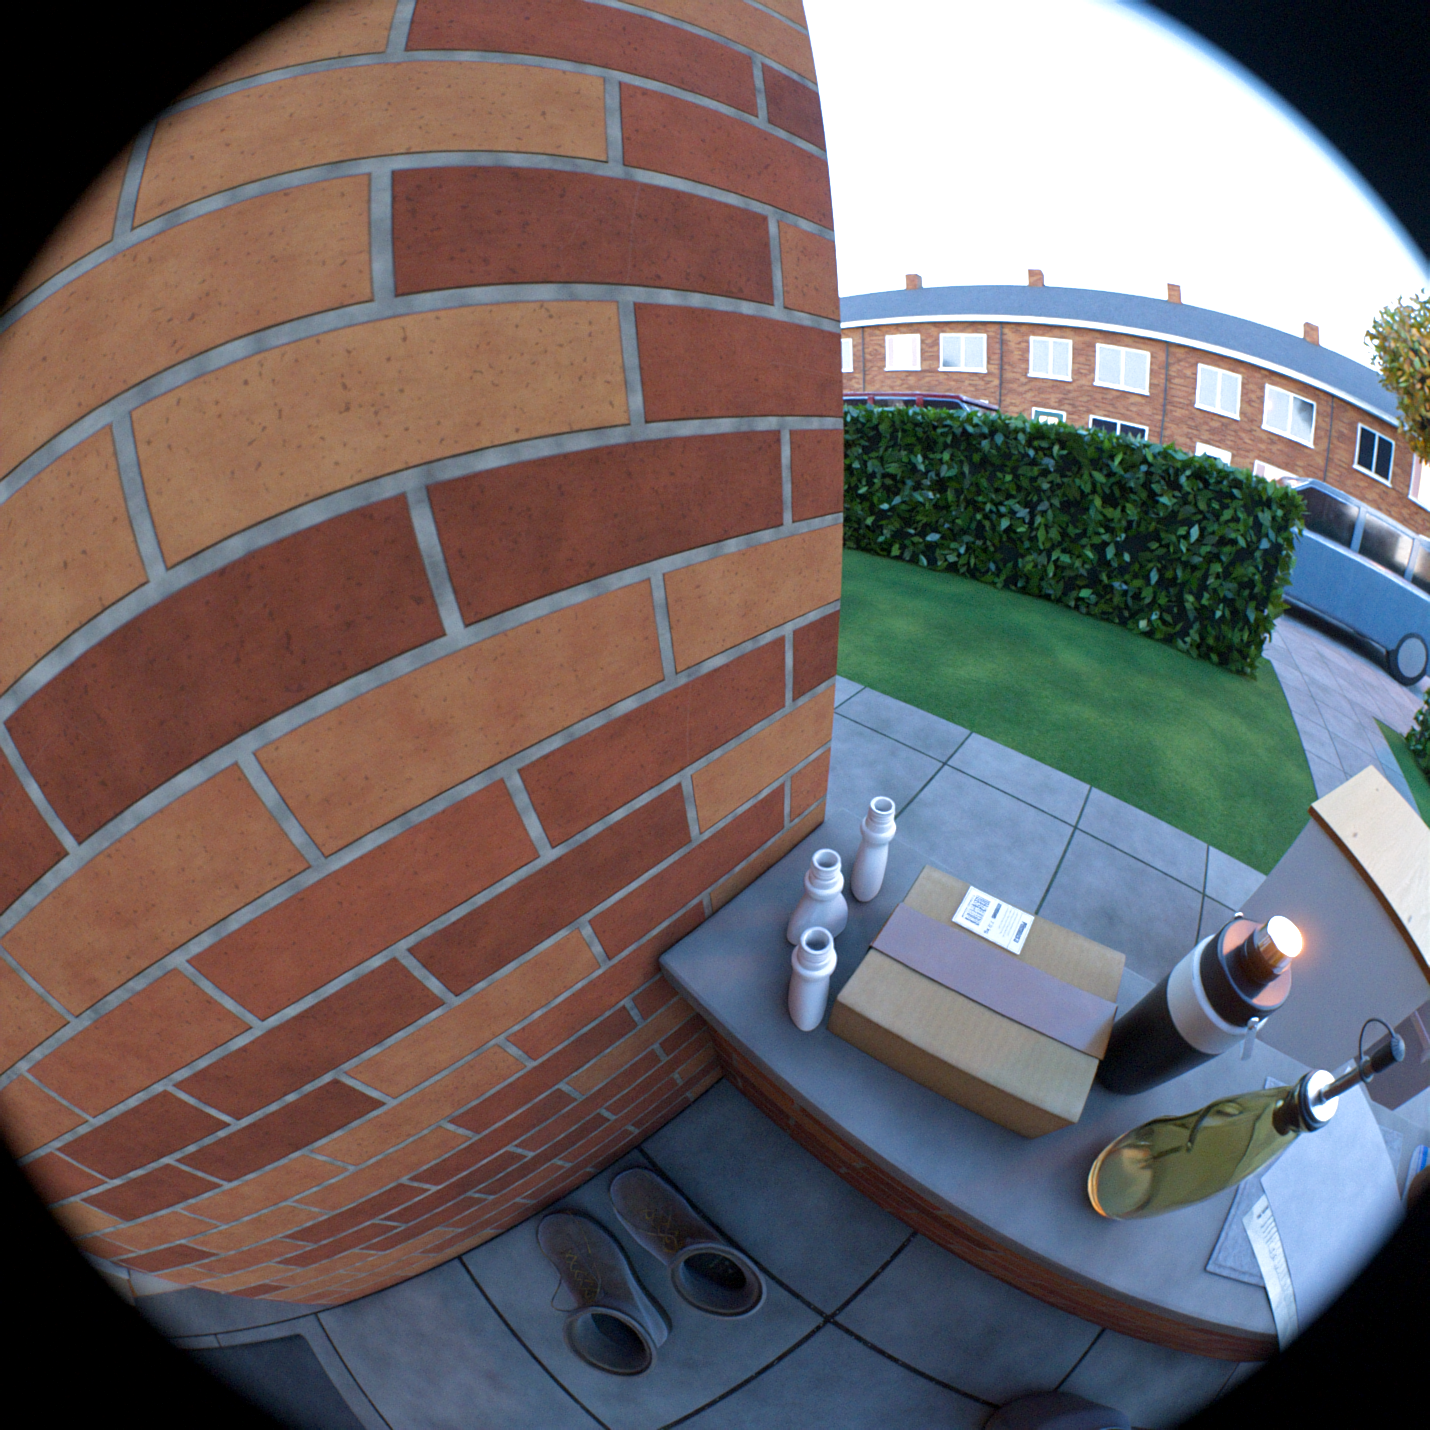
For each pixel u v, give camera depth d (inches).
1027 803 49.48
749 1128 25.99
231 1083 5.54
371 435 5.19
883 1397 7.59
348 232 3.09
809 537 13.15
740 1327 13.62
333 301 3.65
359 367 4.52
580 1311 10.91
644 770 12.25
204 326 2.38
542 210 4.79
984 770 54.90
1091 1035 9.18
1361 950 9.69
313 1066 7.44
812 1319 13.79
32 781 2.02
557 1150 17.86
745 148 5.90
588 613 9.36
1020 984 11.03
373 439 5.24
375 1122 9.28
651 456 8.78
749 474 10.70
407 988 9.15
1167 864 38.59
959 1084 9.92
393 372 4.93
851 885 17.80
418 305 4.59
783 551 12.63
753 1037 13.39
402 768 7.68
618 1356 9.56
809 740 17.60
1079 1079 8.32
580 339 6.65
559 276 5.75
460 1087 11.53
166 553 3.48
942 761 57.00
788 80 4.87
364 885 7.72
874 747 60.34
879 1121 10.65
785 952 15.96
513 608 8.18
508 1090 13.31
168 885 4.48
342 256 3.29
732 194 6.55
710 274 7.46
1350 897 11.62
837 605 15.47
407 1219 11.56
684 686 12.08
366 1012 8.40
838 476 12.95
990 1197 7.93
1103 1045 8.82
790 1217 20.31
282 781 6.01
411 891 8.58
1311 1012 12.25
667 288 7.10
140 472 2.67
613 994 15.37
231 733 5.11
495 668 8.38
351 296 3.80
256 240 2.13
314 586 5.51
